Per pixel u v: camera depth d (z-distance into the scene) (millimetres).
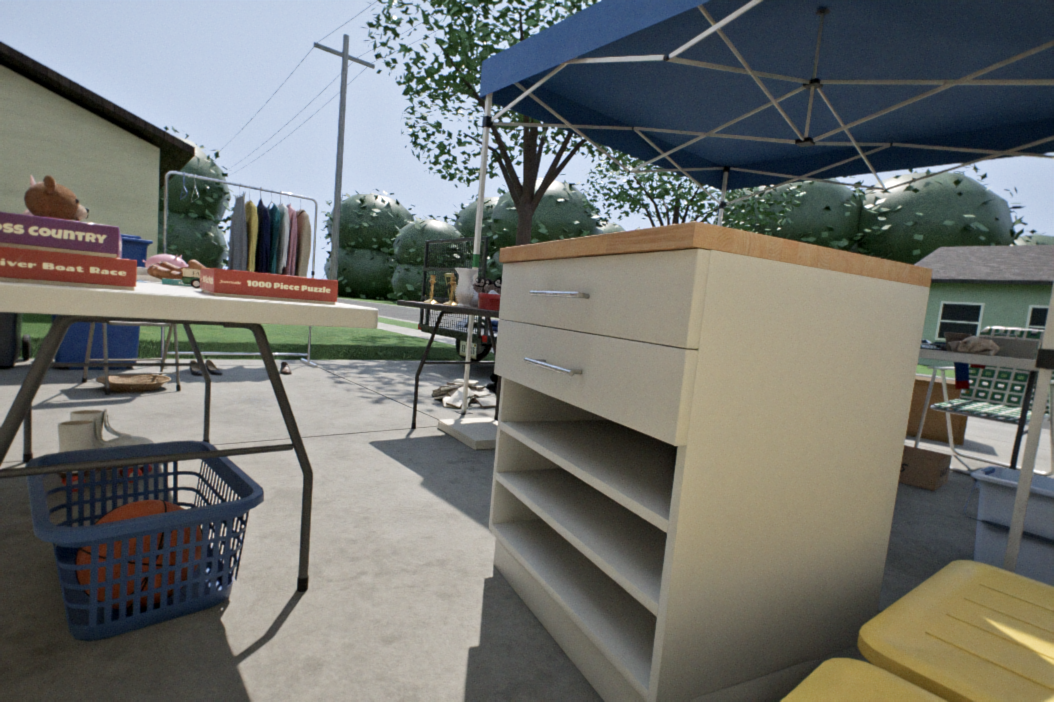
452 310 2692
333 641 1193
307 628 1230
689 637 927
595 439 1428
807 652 1085
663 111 4282
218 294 1076
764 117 4446
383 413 3484
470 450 2810
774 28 3437
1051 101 3449
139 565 1139
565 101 3987
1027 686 751
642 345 939
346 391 4116
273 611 1282
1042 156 3568
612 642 1058
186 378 4051
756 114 4425
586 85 3858
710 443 890
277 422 3018
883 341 1065
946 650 821
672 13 2371
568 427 1543
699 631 937
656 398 900
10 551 1439
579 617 1134
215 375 4283
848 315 1006
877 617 894
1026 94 3455
